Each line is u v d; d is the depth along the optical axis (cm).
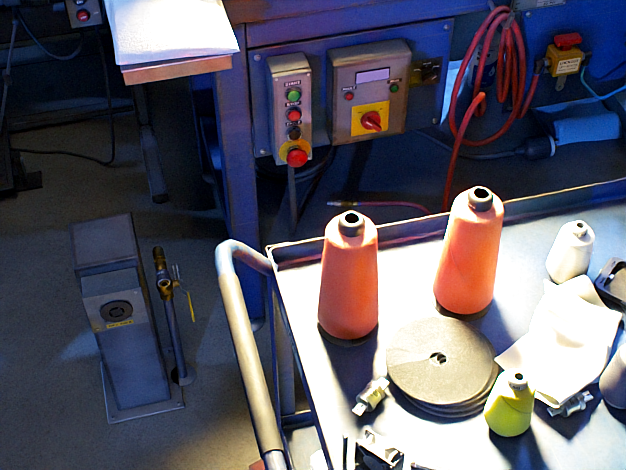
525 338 129.8
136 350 186.1
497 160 217.0
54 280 226.4
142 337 183.4
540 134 215.4
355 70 158.2
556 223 147.7
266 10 150.4
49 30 242.5
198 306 220.8
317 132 173.5
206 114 230.3
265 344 213.3
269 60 156.3
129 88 276.7
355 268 119.8
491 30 157.7
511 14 153.2
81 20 192.4
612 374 120.5
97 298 162.9
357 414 122.5
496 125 225.4
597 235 145.9
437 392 123.7
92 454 194.3
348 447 120.7
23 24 228.4
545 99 182.8
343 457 117.6
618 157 217.6
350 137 169.7
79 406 202.2
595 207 150.1
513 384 114.3
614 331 131.5
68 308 220.5
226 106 163.1
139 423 199.3
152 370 192.6
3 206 243.5
